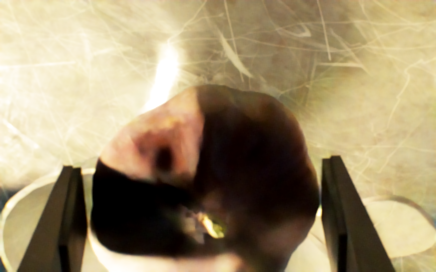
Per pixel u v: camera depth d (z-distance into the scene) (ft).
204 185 0.750
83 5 1.233
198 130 0.766
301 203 0.792
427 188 1.407
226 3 1.192
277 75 1.275
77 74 1.335
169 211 0.754
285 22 1.201
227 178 0.762
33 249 0.692
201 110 0.775
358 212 0.729
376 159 1.375
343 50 1.222
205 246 0.760
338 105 1.301
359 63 1.235
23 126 1.443
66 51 1.303
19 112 1.419
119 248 0.783
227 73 1.287
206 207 0.727
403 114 1.295
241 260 0.773
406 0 1.145
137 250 0.777
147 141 0.774
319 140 1.362
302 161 0.804
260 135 0.781
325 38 1.211
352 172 1.405
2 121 1.441
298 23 1.199
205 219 0.674
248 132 0.779
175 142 0.771
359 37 1.201
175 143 0.771
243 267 0.777
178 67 1.293
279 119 0.798
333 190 0.761
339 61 1.238
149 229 0.767
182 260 0.768
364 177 1.410
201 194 0.744
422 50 1.202
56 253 0.695
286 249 0.803
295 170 0.793
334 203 0.746
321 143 1.367
